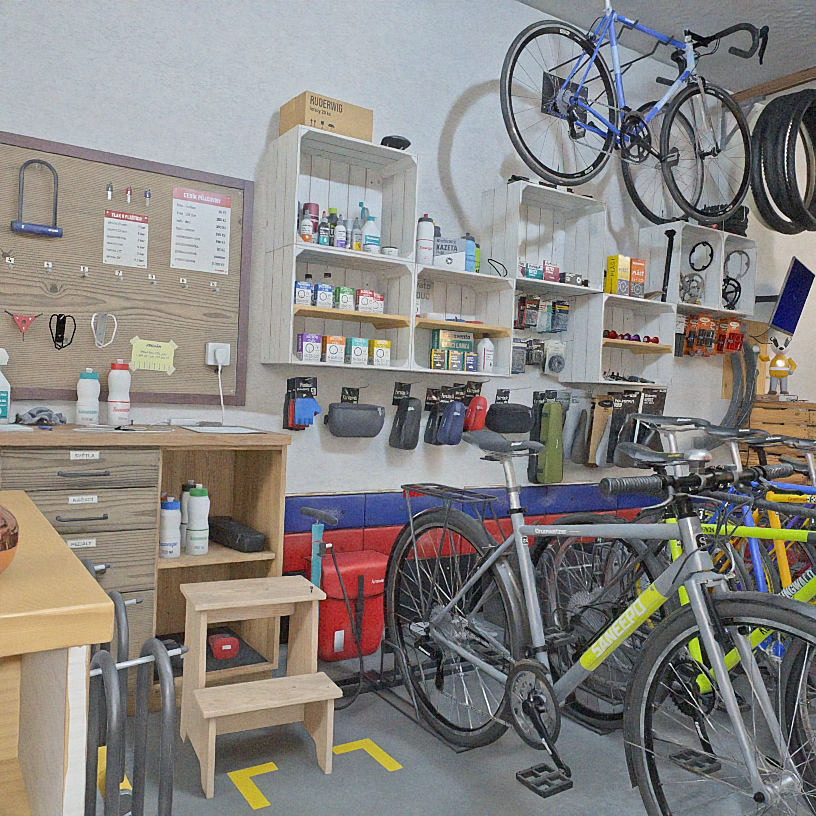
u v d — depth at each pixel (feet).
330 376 10.379
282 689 6.729
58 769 2.082
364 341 9.750
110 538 7.347
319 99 9.218
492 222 11.434
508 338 10.977
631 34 12.842
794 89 14.760
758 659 7.921
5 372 8.149
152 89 8.943
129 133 8.821
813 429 14.094
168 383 9.105
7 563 2.169
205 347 9.332
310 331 10.141
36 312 8.291
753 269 14.177
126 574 7.443
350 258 9.615
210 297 9.345
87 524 7.227
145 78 8.895
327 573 9.259
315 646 7.181
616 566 12.676
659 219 13.475
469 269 10.648
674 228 13.018
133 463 7.438
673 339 12.921
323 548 8.134
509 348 10.952
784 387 15.231
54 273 8.374
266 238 9.745
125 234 8.760
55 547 2.633
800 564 10.764
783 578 8.687
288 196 9.181
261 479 8.854
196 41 9.203
